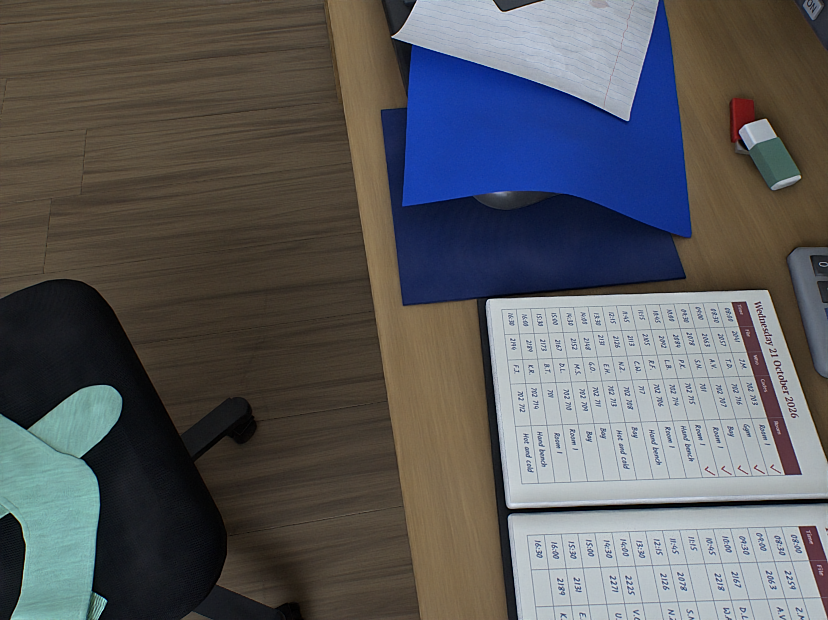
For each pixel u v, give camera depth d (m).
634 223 0.500
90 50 1.638
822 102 0.563
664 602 0.368
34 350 0.756
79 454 0.697
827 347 0.442
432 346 0.454
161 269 1.342
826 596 0.371
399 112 0.553
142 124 1.526
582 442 0.407
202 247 1.368
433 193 0.483
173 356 1.252
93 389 0.732
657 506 0.400
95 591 0.637
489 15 0.580
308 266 1.348
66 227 1.389
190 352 1.256
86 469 0.690
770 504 0.402
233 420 1.081
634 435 0.410
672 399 0.421
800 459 0.403
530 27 0.573
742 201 0.514
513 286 0.474
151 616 0.637
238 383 1.226
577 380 0.427
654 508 0.395
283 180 1.452
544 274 0.479
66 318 0.775
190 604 0.656
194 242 1.374
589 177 0.479
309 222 1.400
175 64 1.618
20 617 0.614
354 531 1.103
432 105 0.531
